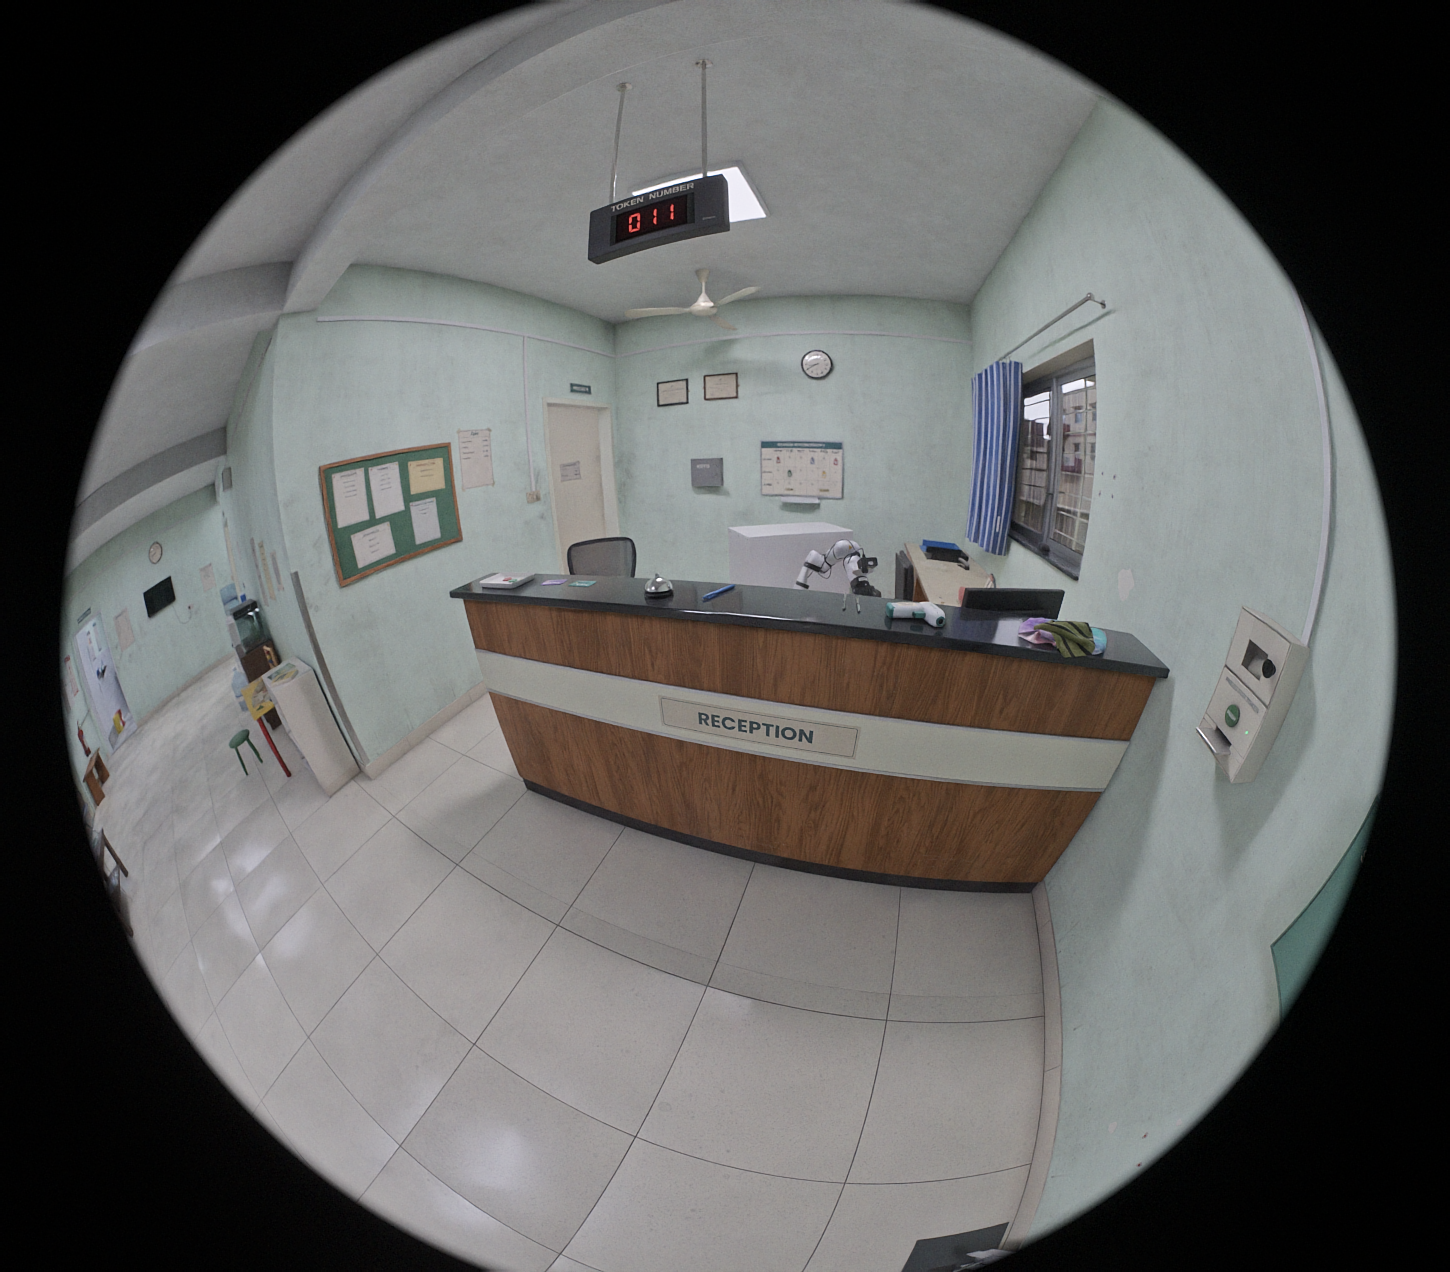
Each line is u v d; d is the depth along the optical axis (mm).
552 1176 335
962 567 2677
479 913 1204
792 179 1112
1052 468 1663
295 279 514
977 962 981
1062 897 957
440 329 1671
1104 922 669
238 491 1507
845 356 2929
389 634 1905
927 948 1085
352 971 763
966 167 698
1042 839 1048
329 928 882
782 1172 424
